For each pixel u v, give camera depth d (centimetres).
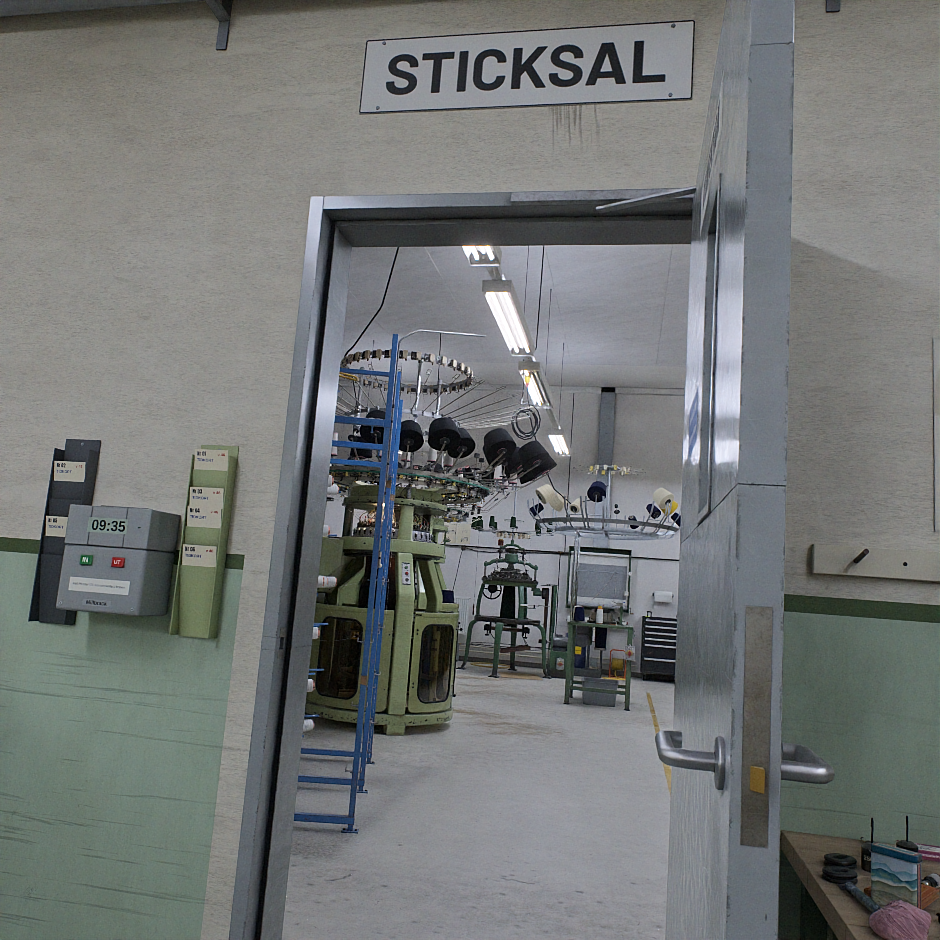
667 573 1309.0
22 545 202.1
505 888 328.3
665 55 189.6
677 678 158.5
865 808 157.4
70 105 220.9
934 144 175.1
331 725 663.0
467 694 924.7
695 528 131.8
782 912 157.3
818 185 178.4
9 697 196.1
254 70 211.3
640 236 201.2
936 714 157.6
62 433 205.0
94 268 211.1
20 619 198.9
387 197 196.8
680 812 135.5
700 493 124.3
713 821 88.7
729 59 110.6
